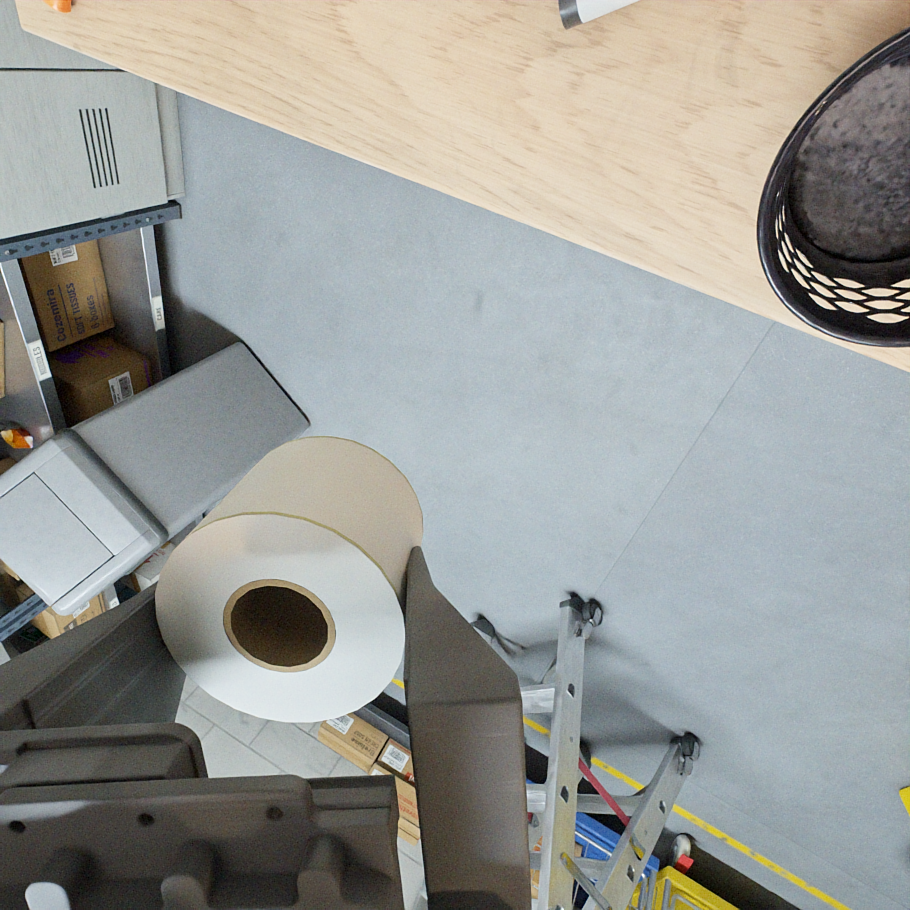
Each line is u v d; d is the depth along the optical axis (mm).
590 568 1636
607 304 1214
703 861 2178
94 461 1337
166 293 1821
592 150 289
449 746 101
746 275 288
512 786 103
